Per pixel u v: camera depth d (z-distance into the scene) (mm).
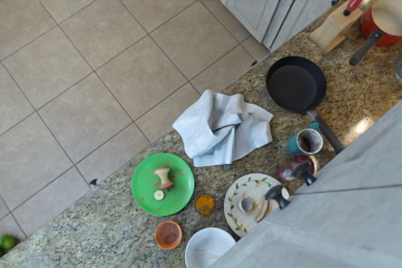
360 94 1022
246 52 2063
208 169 958
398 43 1069
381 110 1009
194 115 949
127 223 918
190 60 2046
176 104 1971
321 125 945
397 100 1018
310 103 1008
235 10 1946
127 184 945
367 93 1023
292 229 292
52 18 2117
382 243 159
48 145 1901
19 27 2098
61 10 2132
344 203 251
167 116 1951
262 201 928
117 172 954
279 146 977
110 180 948
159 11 2135
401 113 398
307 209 311
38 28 2097
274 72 1034
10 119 1939
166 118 1948
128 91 1990
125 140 1911
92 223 917
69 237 907
